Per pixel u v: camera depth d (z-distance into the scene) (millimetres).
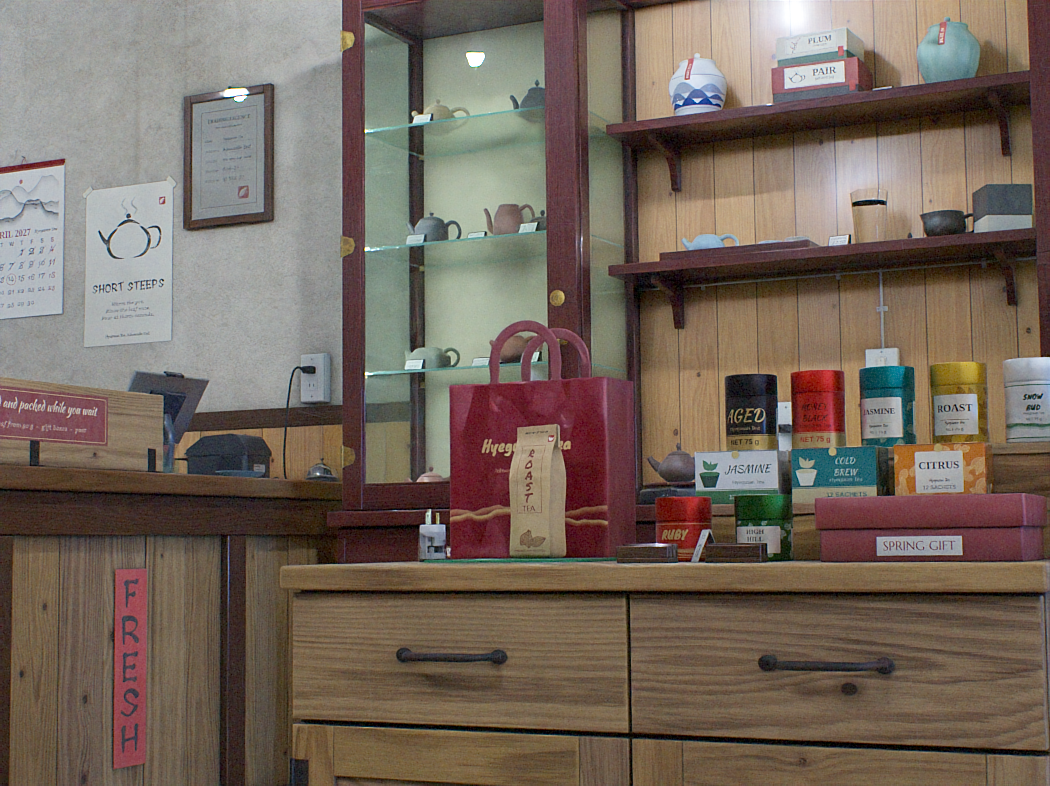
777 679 1798
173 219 4576
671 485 3559
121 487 3402
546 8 3695
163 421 3925
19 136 4845
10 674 3125
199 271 4523
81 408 3336
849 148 3722
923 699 1729
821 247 3540
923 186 3642
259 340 4419
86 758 3327
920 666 1733
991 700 1699
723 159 3851
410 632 2001
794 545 2062
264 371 4405
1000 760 1690
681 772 1838
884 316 3658
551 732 1933
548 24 3690
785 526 1969
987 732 1698
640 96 3955
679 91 3747
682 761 1839
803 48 3638
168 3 4641
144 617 3504
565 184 3642
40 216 4780
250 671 3834
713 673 1830
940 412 2117
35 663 3212
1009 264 3472
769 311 3775
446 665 1976
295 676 2067
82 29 4771
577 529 2307
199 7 4592
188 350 4519
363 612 2031
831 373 2189
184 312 4535
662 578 1849
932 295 3615
